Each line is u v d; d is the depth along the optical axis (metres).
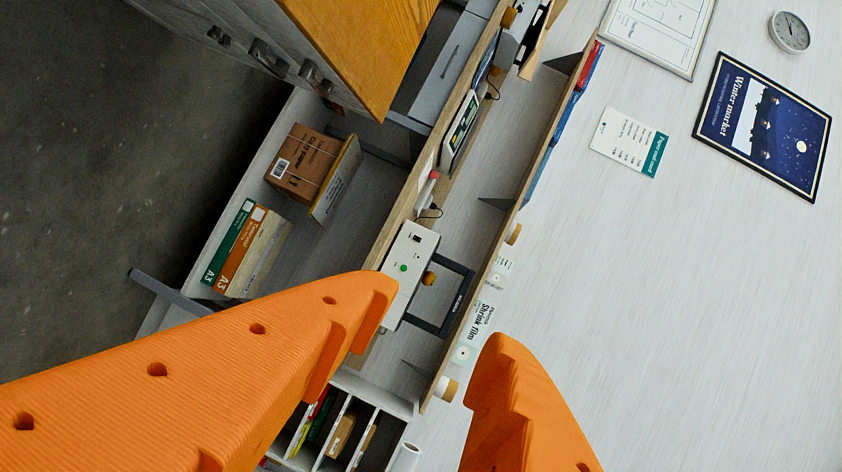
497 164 2.481
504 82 2.560
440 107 1.850
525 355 0.060
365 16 0.874
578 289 2.384
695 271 2.419
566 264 2.404
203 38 1.216
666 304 2.385
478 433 0.054
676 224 2.458
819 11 2.748
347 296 0.053
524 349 0.062
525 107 2.539
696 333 2.365
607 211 2.457
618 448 2.259
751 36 2.678
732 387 2.323
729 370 2.337
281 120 1.922
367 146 2.410
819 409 2.313
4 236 1.083
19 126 0.997
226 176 2.116
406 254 1.880
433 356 2.308
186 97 1.589
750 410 2.305
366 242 2.391
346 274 0.057
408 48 1.254
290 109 1.953
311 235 2.388
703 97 2.590
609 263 2.411
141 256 1.751
